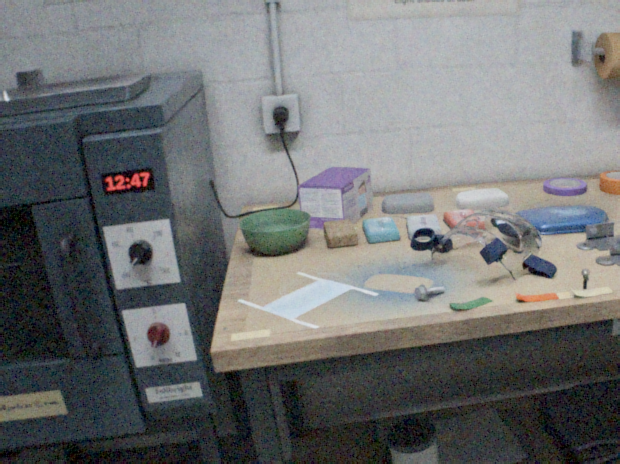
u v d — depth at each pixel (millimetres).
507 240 1413
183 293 1111
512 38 1688
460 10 1621
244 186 1625
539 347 2068
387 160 1714
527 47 1709
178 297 1110
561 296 1167
